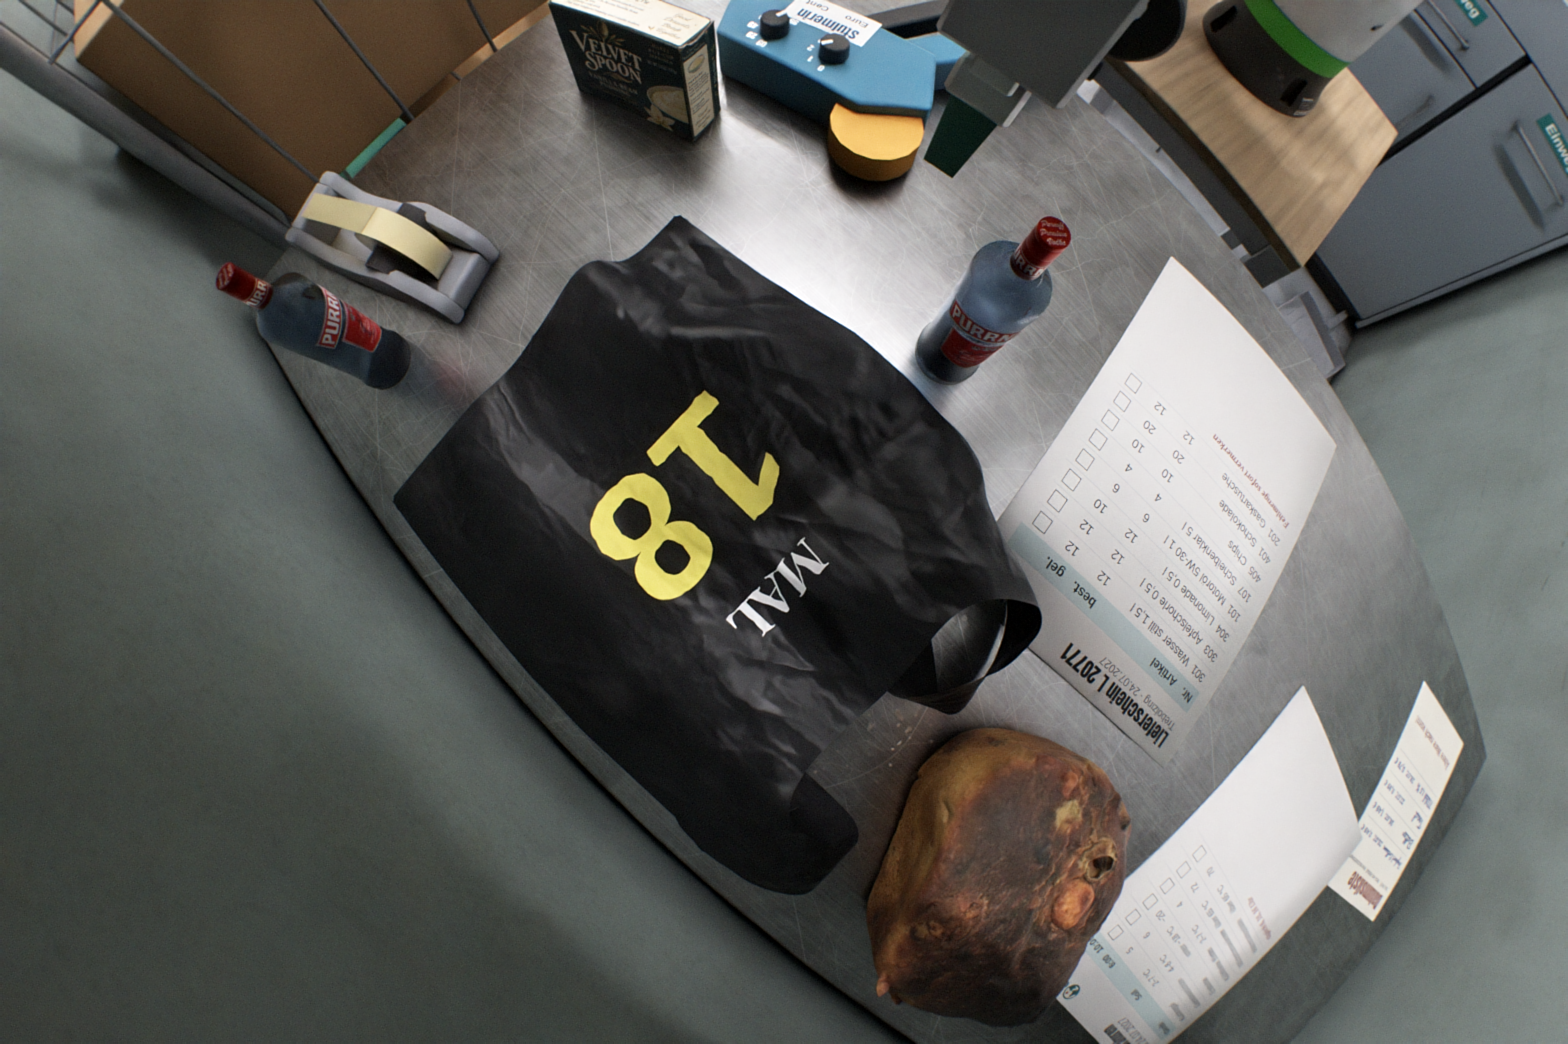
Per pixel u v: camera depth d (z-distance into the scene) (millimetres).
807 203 353
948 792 280
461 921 179
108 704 108
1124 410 346
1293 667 340
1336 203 381
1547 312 501
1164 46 91
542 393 345
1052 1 85
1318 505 345
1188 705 338
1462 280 775
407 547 344
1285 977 327
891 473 336
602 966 218
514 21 442
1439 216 738
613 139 356
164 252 280
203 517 203
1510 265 617
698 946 286
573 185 354
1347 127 386
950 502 312
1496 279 692
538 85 359
